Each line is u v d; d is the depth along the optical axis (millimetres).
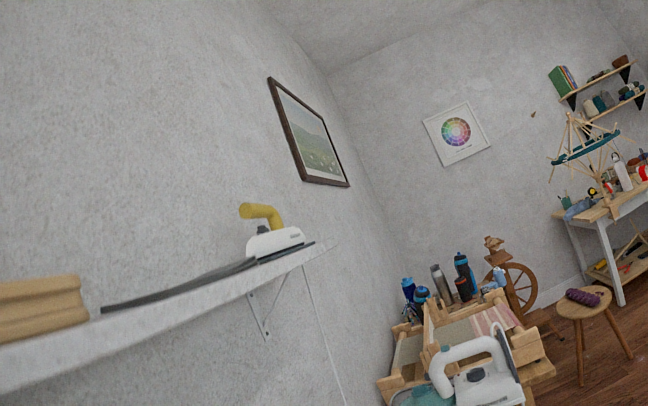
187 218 408
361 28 2112
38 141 211
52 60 247
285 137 981
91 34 321
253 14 1231
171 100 476
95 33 329
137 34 430
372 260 1358
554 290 1857
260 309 463
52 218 205
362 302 968
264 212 455
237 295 221
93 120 296
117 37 377
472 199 2157
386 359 913
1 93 174
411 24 2280
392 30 2280
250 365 374
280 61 1343
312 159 1120
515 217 2042
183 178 436
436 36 2384
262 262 352
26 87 206
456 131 2239
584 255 1828
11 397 94
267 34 1323
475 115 2200
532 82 2107
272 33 1427
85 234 237
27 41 211
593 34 1960
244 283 237
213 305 191
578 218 1496
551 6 2099
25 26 208
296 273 650
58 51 258
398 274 1824
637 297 1232
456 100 2278
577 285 1800
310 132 1260
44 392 121
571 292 1144
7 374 52
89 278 220
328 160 1347
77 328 94
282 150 906
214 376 305
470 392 386
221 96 668
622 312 1216
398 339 975
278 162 838
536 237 1972
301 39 1979
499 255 1691
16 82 193
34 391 114
